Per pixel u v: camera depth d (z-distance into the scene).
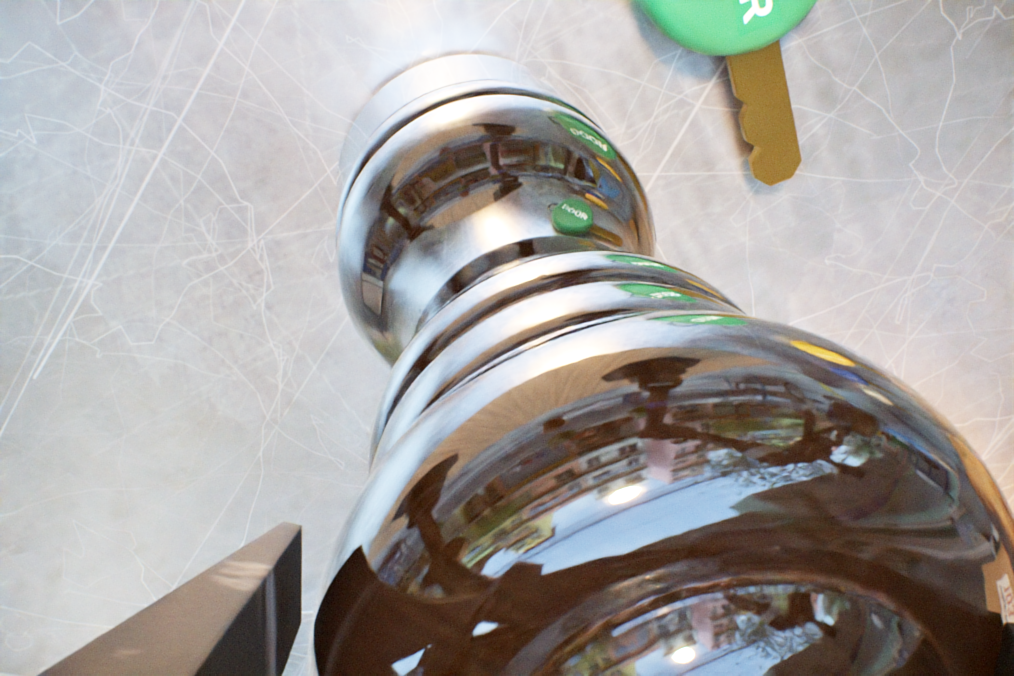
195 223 0.192
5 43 0.174
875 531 0.081
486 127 0.154
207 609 0.078
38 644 0.225
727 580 0.079
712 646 0.077
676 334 0.086
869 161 0.210
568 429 0.080
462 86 0.166
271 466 0.216
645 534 0.077
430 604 0.080
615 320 0.090
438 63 0.182
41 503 0.211
